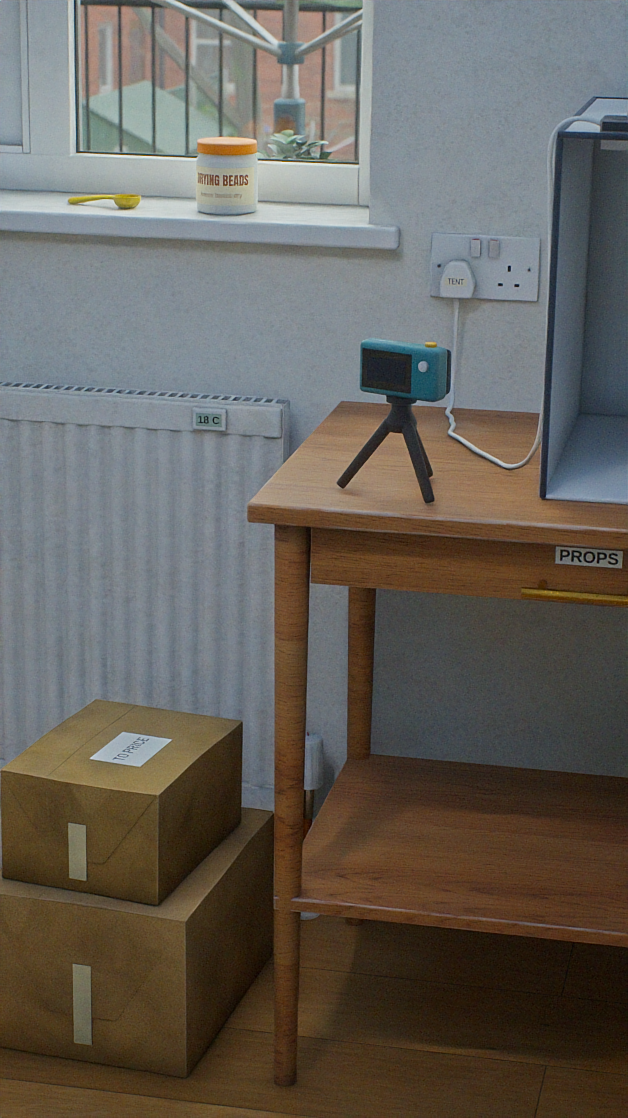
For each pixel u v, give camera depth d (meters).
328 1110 2.752
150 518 3.133
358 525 2.543
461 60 2.936
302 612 2.622
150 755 2.863
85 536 3.161
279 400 3.079
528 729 3.180
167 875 2.805
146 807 2.754
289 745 2.667
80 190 3.259
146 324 3.127
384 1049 2.898
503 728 3.187
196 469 3.098
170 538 3.132
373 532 2.574
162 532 3.130
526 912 2.701
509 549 2.546
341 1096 2.784
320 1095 2.786
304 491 2.616
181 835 2.835
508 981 3.082
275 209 3.138
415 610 3.164
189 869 2.874
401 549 2.573
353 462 2.614
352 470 2.615
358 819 2.960
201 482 3.103
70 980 2.826
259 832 3.025
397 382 2.575
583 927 2.665
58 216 3.078
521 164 2.958
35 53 3.216
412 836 2.910
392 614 3.173
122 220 3.061
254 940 3.051
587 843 2.898
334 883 2.770
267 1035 2.928
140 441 3.099
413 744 3.222
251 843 2.995
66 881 2.825
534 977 3.095
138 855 2.778
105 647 3.202
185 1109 2.749
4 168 3.273
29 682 3.238
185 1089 2.795
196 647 3.174
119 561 3.156
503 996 3.040
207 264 3.085
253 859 3.010
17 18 3.218
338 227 3.003
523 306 3.011
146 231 3.058
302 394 3.109
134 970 2.795
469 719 3.194
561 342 2.655
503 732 3.189
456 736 3.205
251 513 2.566
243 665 3.167
